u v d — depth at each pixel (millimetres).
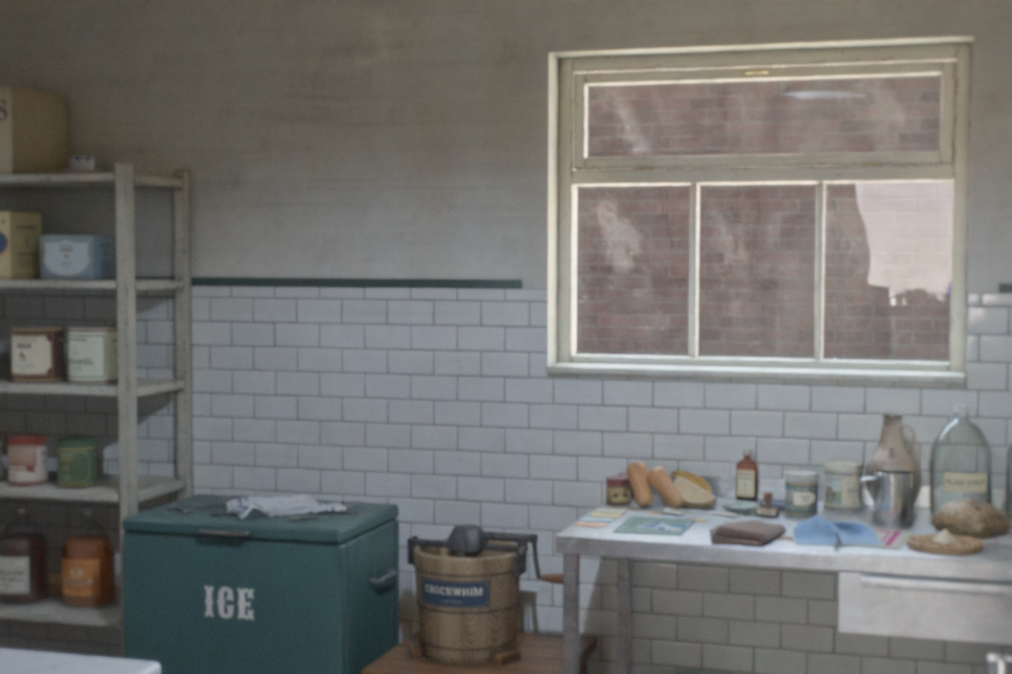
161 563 4348
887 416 4104
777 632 4408
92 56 4941
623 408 4501
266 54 4766
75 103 4969
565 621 3849
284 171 4772
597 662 4569
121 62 4913
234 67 4800
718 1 4355
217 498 4717
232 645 4299
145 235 4924
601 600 4556
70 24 4958
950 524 3808
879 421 4291
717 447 4427
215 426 4889
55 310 5032
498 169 4571
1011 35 4135
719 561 3695
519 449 4600
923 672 4297
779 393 4367
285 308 4796
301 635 4235
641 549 3749
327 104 4717
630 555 3758
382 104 4665
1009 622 3516
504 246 4580
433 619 4254
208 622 4316
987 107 4163
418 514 4706
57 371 4747
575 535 3815
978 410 4215
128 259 4510
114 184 4746
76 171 4765
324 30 4706
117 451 4996
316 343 4771
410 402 4693
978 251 4191
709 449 4434
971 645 4255
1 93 4635
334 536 4185
